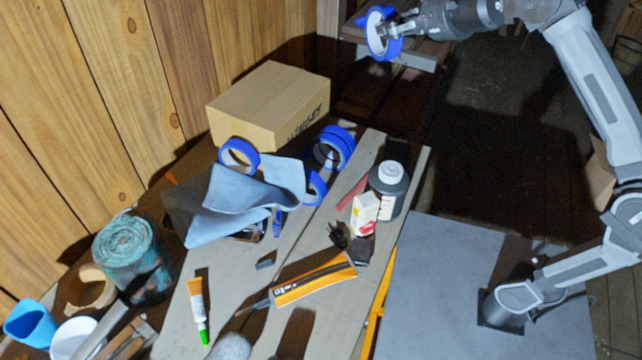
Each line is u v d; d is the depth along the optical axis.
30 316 0.524
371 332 1.220
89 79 0.598
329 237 0.733
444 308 0.692
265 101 0.832
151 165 0.827
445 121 2.426
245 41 1.009
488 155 2.200
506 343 0.642
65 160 0.605
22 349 0.539
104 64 0.617
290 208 0.706
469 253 0.784
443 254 0.781
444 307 0.694
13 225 0.541
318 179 0.739
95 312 0.558
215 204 0.775
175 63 0.787
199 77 0.881
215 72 0.941
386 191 0.704
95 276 0.629
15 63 0.466
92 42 0.577
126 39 0.642
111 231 0.556
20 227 0.555
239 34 0.970
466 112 2.514
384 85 1.632
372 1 1.462
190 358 0.561
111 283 0.595
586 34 0.336
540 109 2.605
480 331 0.659
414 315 0.681
